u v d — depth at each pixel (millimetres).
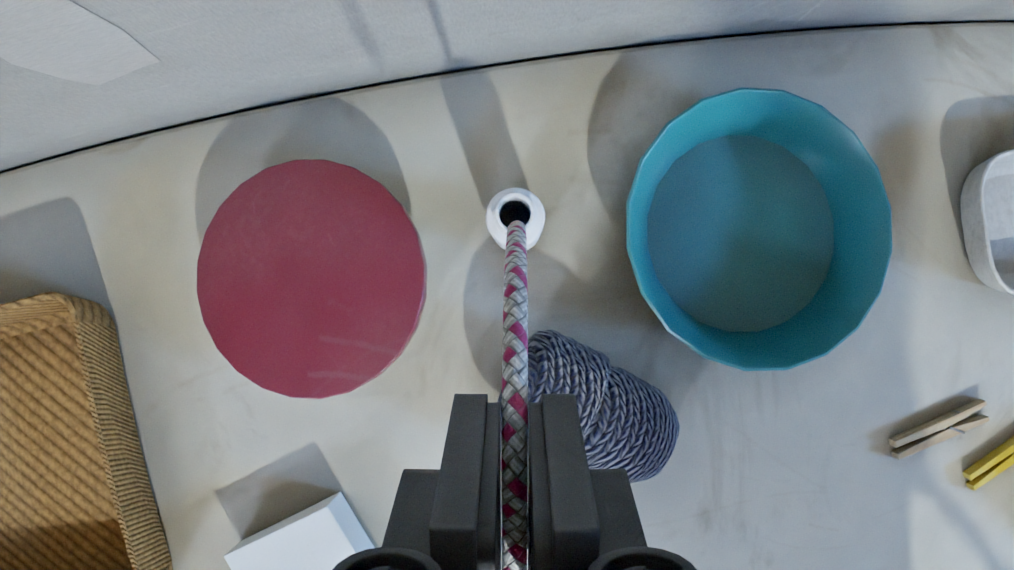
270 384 372
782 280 409
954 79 415
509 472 107
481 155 416
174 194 416
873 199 376
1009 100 414
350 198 373
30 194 417
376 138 416
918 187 414
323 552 381
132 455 392
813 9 385
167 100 373
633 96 416
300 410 413
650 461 357
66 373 409
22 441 409
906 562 409
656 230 410
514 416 109
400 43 361
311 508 401
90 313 379
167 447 413
